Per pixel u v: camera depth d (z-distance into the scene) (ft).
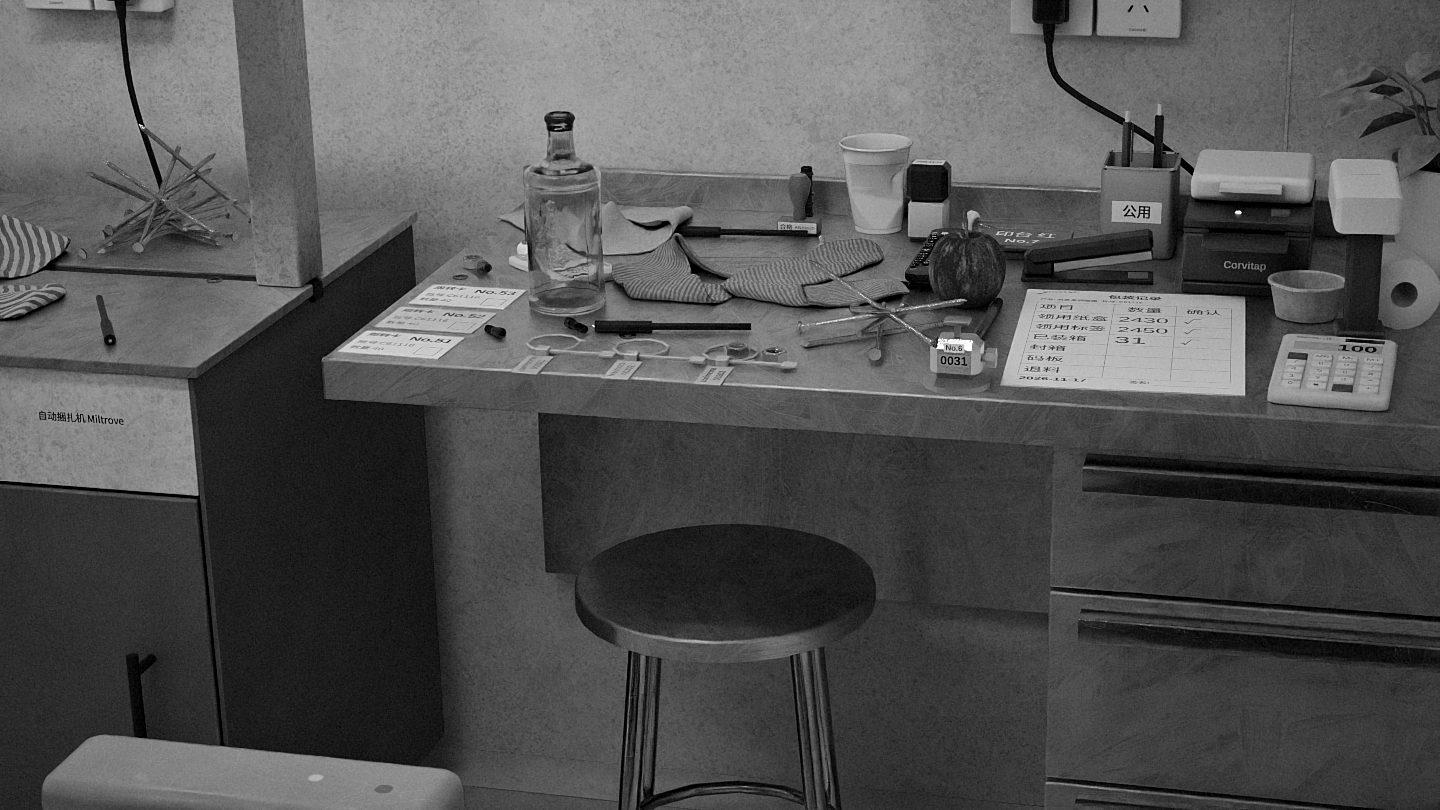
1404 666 6.950
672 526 9.517
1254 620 7.105
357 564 8.876
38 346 7.706
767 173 9.102
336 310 8.548
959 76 8.808
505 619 9.986
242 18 7.985
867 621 9.591
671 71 9.066
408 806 4.147
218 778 4.256
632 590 8.046
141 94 9.630
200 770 4.286
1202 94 8.617
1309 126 8.561
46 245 8.660
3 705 8.071
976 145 8.874
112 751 4.361
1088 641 7.162
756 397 7.221
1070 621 7.277
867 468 9.239
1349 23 8.416
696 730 9.934
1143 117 8.694
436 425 9.778
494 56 9.217
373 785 4.220
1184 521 7.090
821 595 7.975
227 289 8.258
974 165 8.900
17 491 7.788
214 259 8.612
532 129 9.274
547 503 9.618
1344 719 7.165
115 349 7.660
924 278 8.004
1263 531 7.041
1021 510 9.142
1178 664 7.237
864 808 9.826
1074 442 7.025
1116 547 7.167
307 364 8.336
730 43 8.977
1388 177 7.401
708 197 9.103
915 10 8.771
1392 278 7.521
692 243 8.678
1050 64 8.531
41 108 9.758
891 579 9.362
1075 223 8.794
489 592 9.964
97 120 9.714
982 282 7.779
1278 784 7.282
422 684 9.597
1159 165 8.426
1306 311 7.620
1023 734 9.583
